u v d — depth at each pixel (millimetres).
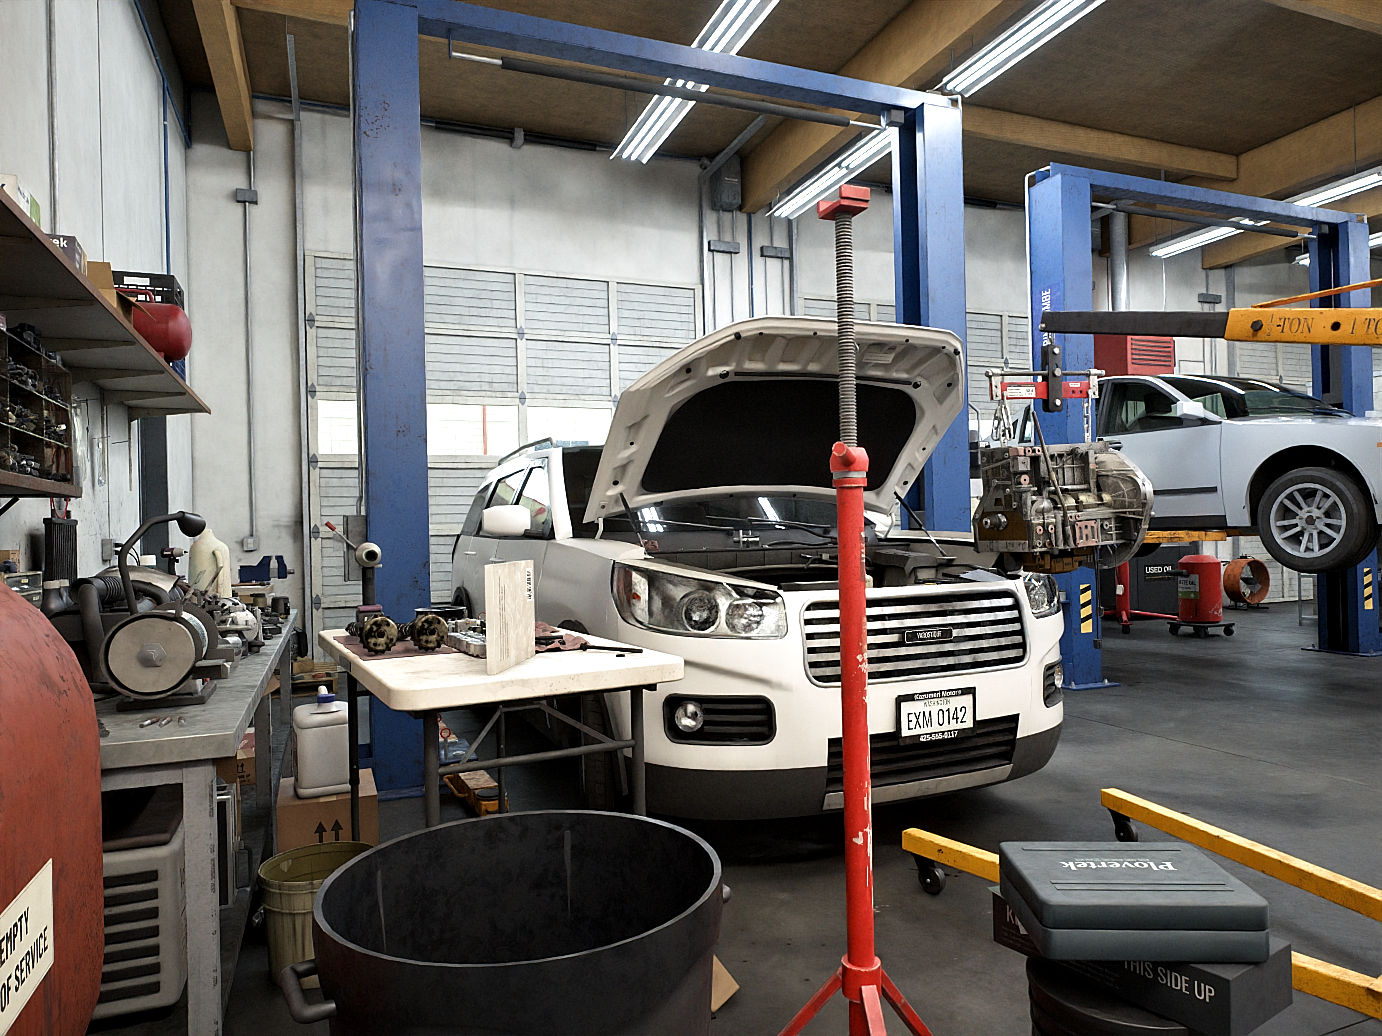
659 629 2868
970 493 5265
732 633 2868
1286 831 3285
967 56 7283
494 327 8265
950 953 2408
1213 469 6082
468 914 1440
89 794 1388
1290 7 6274
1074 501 2762
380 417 4045
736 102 4880
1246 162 9309
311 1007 1027
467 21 4298
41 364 3062
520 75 7418
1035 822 3448
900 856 3126
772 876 2972
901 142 5497
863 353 3414
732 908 2728
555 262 8549
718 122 8355
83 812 1354
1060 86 7820
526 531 4096
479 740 1819
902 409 3791
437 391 8069
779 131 8439
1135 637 8880
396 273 4078
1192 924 1355
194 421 7401
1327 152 8555
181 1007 1703
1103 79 7714
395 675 1746
